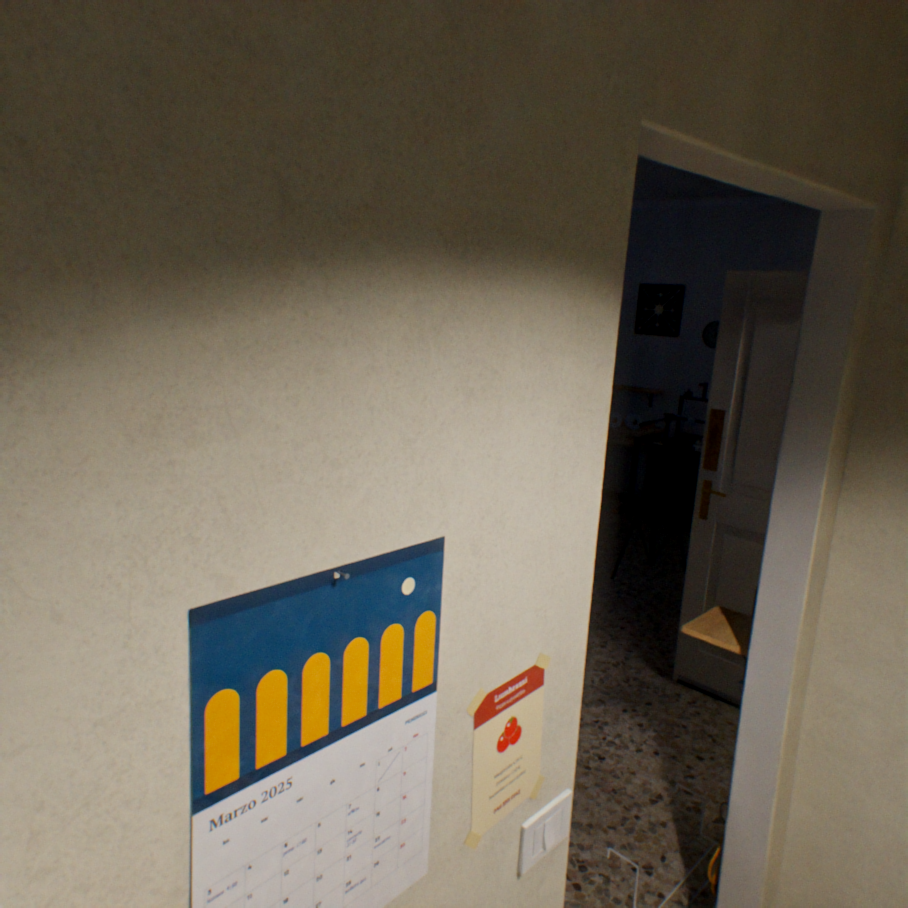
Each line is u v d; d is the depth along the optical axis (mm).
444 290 760
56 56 481
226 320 592
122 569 571
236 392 610
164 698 618
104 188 512
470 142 747
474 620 905
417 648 834
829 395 1788
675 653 4210
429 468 795
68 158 494
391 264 703
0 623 518
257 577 661
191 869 672
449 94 716
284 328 632
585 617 1102
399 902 903
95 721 580
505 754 1012
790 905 2170
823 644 2001
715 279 6422
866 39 1422
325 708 749
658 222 6714
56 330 507
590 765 3166
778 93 1216
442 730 901
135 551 575
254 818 711
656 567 5547
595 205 920
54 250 497
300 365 650
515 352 863
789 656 1935
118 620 577
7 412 496
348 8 621
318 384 668
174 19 526
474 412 830
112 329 532
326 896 805
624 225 975
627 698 3706
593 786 3035
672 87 992
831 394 1785
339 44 621
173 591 605
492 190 783
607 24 869
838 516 1932
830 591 1970
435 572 831
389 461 750
